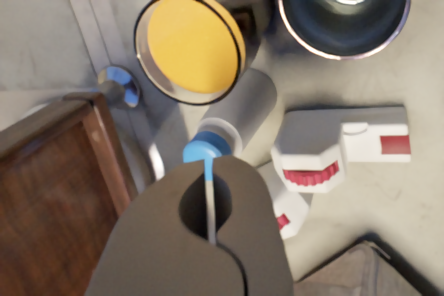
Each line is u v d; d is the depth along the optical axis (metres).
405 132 0.274
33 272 0.225
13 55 0.421
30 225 0.224
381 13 0.254
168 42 0.215
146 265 0.102
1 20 0.407
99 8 0.363
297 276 0.411
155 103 0.384
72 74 0.405
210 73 0.214
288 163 0.268
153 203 0.133
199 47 0.210
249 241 0.109
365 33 0.244
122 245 0.111
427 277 0.357
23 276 0.220
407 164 0.320
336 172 0.271
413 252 0.352
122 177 0.277
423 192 0.325
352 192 0.349
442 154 0.307
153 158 0.416
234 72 0.209
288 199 0.294
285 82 0.328
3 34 0.414
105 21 0.366
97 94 0.260
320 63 0.311
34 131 0.215
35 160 0.229
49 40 0.397
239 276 0.096
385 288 0.311
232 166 0.166
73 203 0.253
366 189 0.343
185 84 0.222
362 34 0.244
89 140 0.269
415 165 0.318
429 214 0.332
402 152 0.280
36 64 0.416
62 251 0.243
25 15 0.394
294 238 0.392
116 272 0.100
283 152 0.271
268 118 0.347
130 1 0.347
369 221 0.355
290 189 0.276
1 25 0.409
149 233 0.115
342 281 0.334
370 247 0.345
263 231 0.113
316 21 0.257
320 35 0.240
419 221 0.337
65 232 0.246
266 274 0.096
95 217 0.270
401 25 0.185
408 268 0.360
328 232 0.375
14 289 0.215
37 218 0.228
